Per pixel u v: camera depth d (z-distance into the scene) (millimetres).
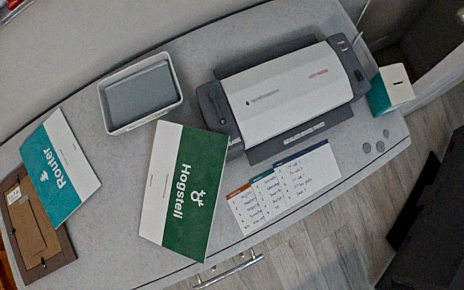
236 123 472
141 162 532
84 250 498
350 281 1179
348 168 525
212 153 459
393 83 469
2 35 326
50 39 410
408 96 461
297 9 598
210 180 457
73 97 561
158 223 487
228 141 452
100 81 534
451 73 549
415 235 1007
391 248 1203
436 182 1094
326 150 532
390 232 1200
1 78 400
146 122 537
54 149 526
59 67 488
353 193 1264
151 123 546
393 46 1427
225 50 576
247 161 530
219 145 455
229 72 529
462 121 1334
